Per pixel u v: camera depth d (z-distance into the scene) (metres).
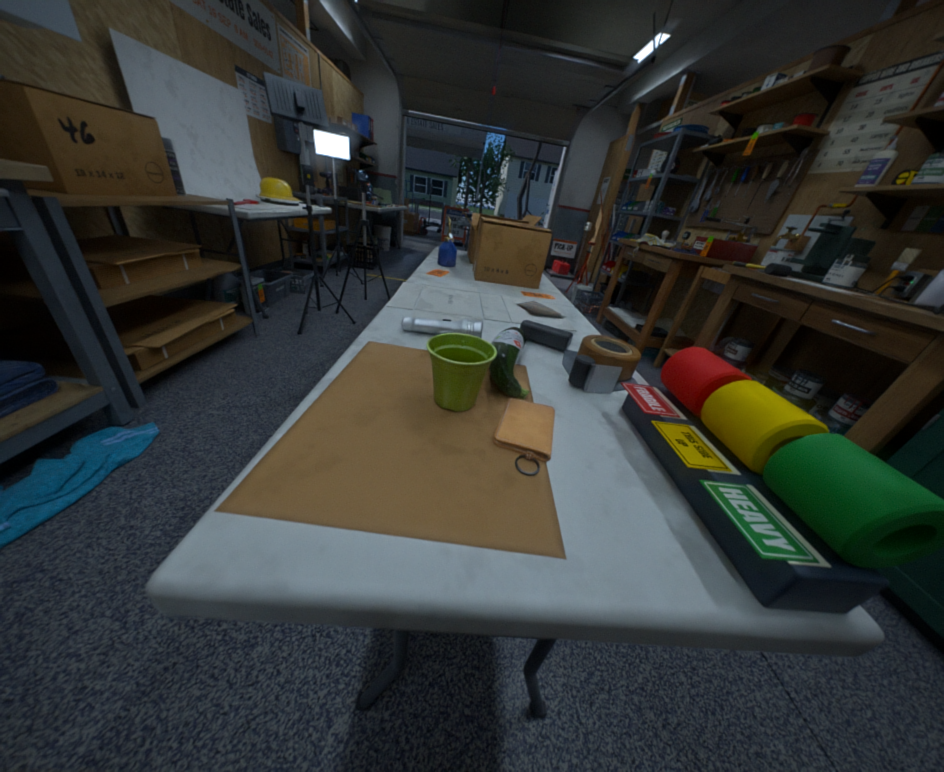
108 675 0.650
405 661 0.553
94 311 1.112
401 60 3.890
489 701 0.702
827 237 1.651
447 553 0.252
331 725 0.636
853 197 1.719
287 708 0.647
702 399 0.385
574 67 3.332
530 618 0.227
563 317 0.888
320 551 0.239
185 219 2.137
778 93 2.134
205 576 0.214
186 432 1.244
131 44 1.626
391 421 0.383
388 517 0.271
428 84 4.468
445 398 0.409
